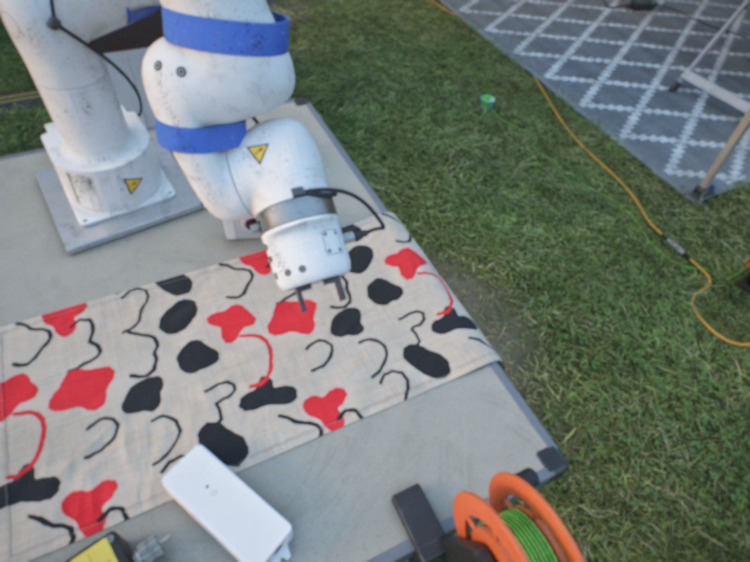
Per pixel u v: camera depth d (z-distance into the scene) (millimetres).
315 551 473
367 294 669
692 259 1762
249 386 575
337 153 861
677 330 1578
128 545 463
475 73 2523
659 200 1971
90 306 632
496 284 1656
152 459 517
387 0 2950
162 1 408
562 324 1564
